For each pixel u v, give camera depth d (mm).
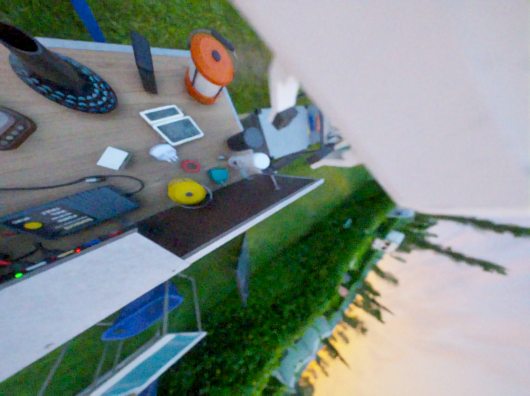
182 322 1634
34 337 123
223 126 424
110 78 263
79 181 290
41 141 246
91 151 286
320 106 62
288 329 1426
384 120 50
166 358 834
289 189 327
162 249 166
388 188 74
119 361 1323
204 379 1268
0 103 212
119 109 285
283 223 2163
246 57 944
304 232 2835
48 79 187
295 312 1579
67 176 280
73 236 321
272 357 1306
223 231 229
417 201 68
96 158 294
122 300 155
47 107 236
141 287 163
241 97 1031
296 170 1791
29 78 191
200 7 724
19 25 484
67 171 277
